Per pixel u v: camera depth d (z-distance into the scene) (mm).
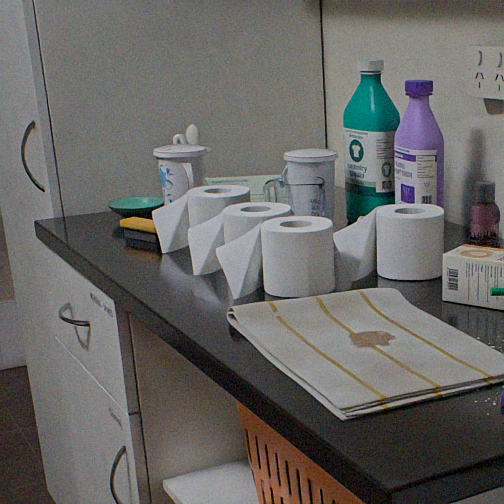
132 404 1451
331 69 1932
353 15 1820
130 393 1444
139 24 1730
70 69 1689
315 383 969
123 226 1573
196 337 1123
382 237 1333
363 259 1352
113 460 1597
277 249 1246
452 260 1223
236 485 1499
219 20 1806
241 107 1882
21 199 1958
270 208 1371
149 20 1737
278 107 1924
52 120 1699
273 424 955
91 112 1731
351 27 1835
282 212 1342
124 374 1430
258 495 1356
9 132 1920
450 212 1687
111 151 1771
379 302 1212
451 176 1662
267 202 1407
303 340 1092
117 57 1726
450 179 1666
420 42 1656
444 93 1629
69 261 1544
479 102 1554
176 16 1761
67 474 2163
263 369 1027
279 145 1951
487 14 1492
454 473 810
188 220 1521
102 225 1669
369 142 1584
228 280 1271
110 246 1530
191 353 1123
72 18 1666
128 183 1806
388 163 1594
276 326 1136
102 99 1734
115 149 1774
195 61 1805
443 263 1231
